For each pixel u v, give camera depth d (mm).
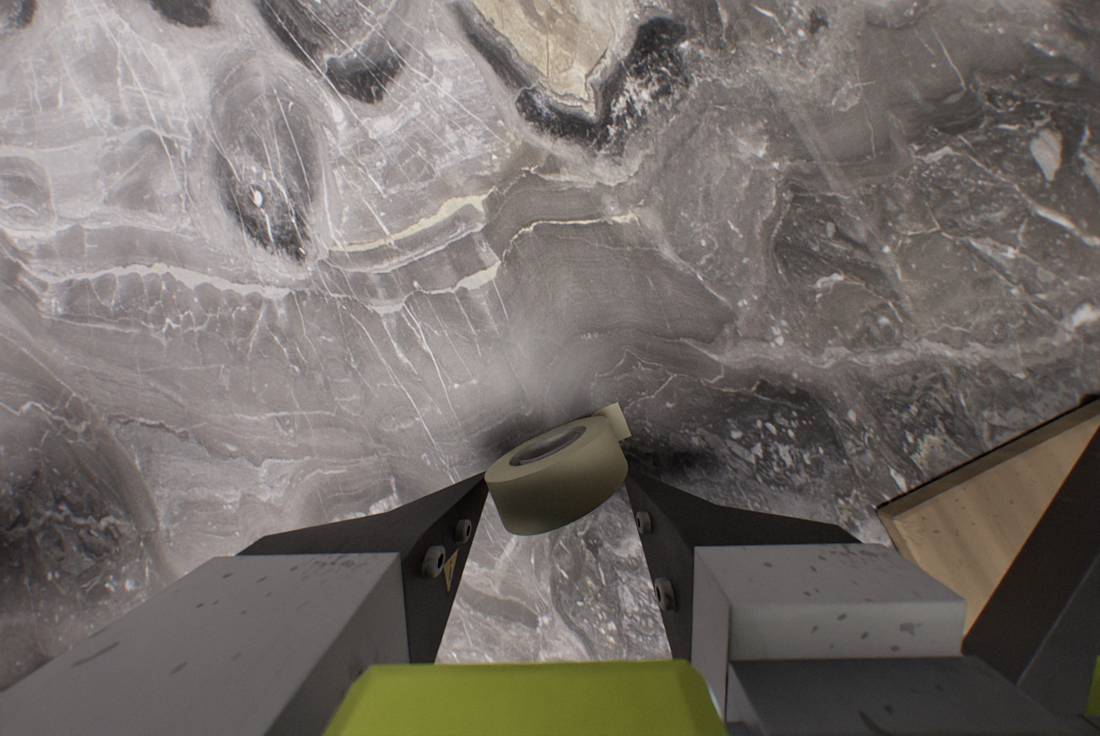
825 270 135
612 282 138
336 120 148
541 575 133
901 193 135
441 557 62
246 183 149
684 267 137
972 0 138
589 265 139
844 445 130
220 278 147
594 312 138
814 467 130
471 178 144
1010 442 128
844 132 137
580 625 131
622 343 137
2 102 157
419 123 147
